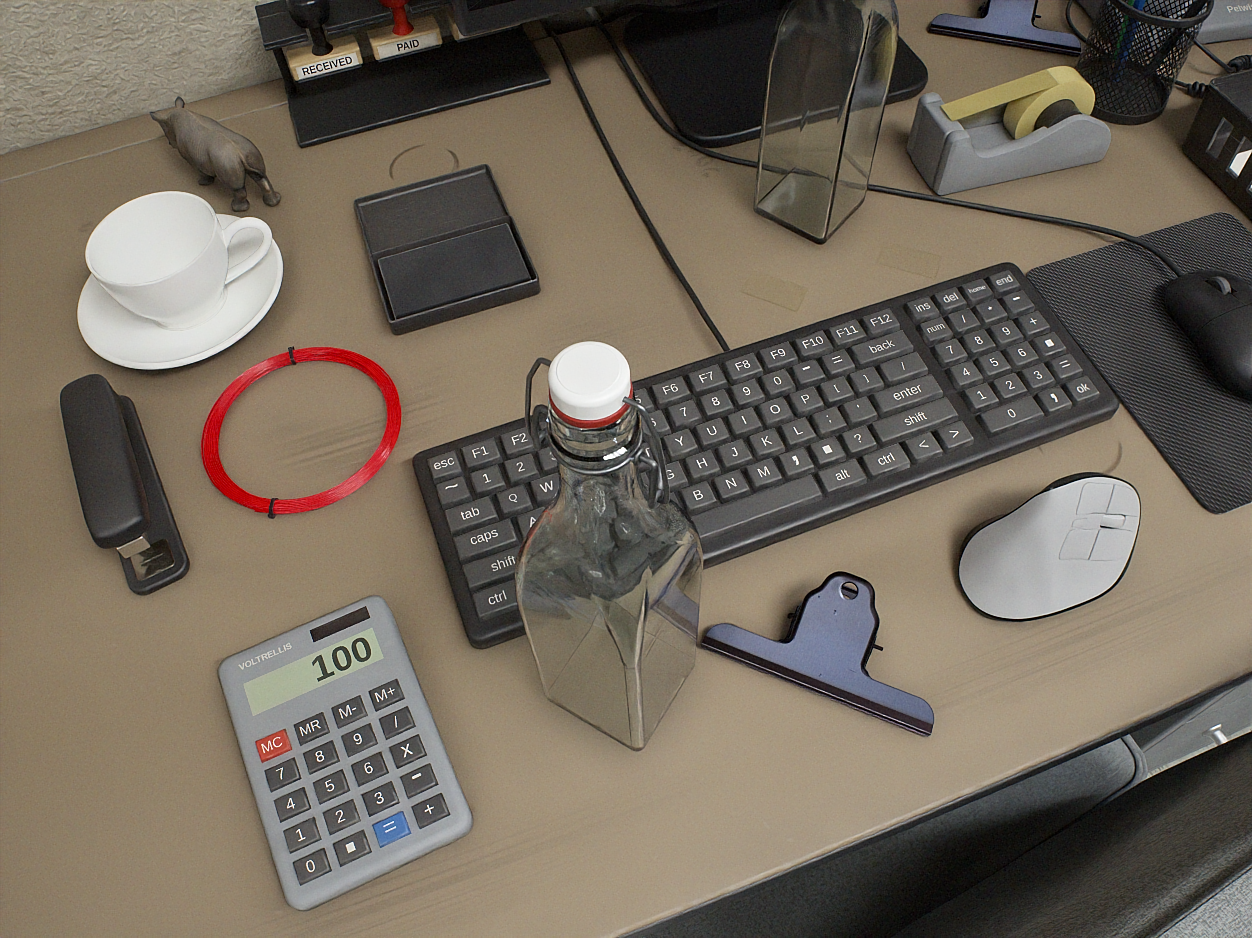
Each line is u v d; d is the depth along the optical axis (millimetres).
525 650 554
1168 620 550
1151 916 339
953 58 836
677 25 853
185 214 684
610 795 509
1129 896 357
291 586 581
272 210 759
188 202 674
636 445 334
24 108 793
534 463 594
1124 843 481
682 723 528
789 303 688
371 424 643
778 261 710
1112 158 761
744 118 780
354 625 545
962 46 845
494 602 549
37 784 519
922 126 731
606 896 482
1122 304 675
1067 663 538
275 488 619
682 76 812
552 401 313
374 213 748
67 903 485
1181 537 578
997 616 549
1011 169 736
